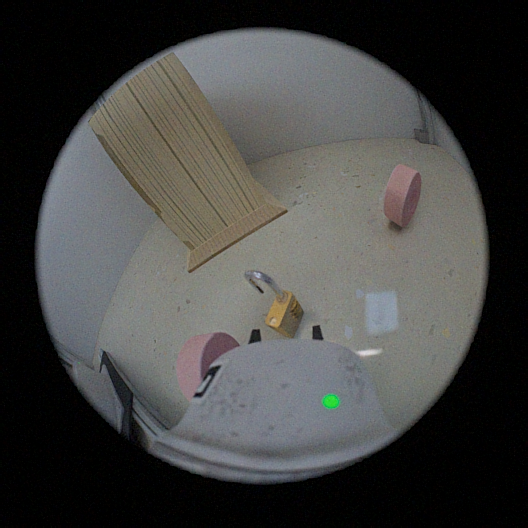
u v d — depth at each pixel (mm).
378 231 165
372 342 106
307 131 366
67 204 238
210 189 216
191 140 164
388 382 78
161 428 86
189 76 101
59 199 199
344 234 185
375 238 162
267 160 444
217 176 207
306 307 154
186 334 191
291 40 130
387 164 228
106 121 89
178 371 88
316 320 142
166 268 312
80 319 266
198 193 213
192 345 103
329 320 137
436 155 180
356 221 188
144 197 185
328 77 215
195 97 126
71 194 247
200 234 254
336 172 270
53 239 194
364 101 238
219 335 120
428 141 207
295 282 176
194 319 201
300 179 300
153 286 296
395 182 118
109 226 412
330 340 125
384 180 207
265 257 216
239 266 225
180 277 270
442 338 68
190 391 79
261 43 151
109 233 413
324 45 122
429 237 125
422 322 90
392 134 279
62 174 183
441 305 84
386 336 103
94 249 356
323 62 177
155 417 107
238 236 254
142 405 121
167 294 259
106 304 376
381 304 121
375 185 210
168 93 108
